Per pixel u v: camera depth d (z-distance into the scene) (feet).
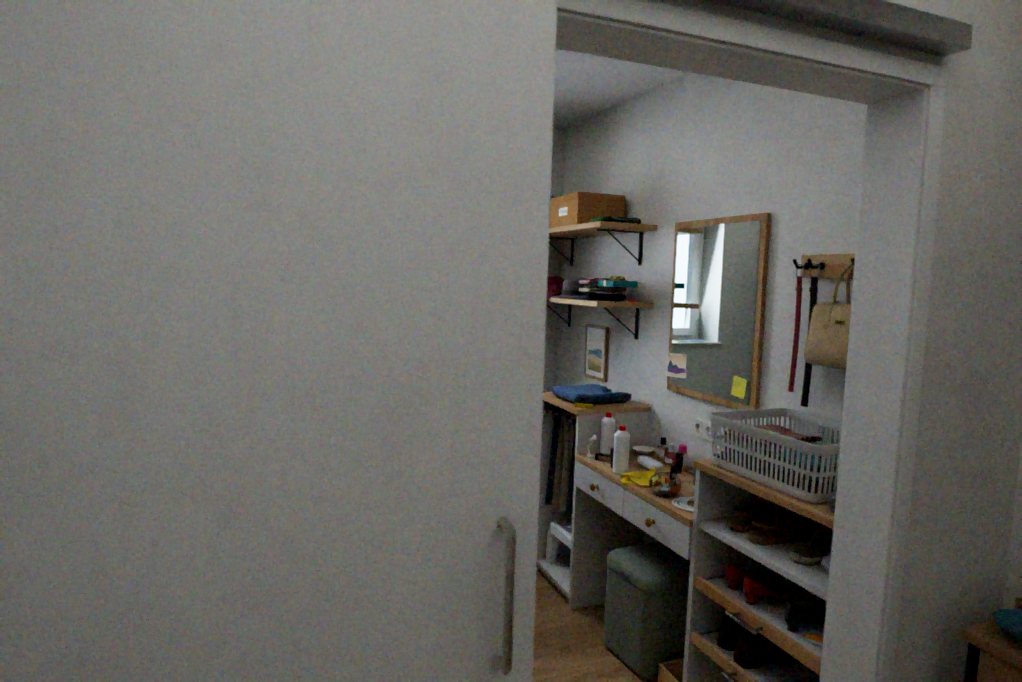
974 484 5.201
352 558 3.259
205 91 2.832
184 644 3.012
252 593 3.101
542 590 10.956
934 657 5.232
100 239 2.743
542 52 3.367
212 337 2.936
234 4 2.840
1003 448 5.292
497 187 3.349
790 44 4.108
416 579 3.390
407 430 3.299
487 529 3.507
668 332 10.076
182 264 2.865
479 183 3.313
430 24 3.150
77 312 2.737
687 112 9.606
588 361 12.395
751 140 8.364
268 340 3.023
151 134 2.774
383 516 3.296
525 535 3.592
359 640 3.311
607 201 10.924
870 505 5.043
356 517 3.247
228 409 2.988
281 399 3.068
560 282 12.527
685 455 9.446
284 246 3.010
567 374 13.334
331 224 3.075
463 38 3.214
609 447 9.988
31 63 2.595
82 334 2.752
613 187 11.607
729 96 8.748
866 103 5.028
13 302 2.651
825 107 7.260
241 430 3.017
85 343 2.759
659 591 8.332
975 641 4.784
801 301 7.413
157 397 2.878
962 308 4.952
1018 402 5.307
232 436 3.005
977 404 5.120
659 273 10.296
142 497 2.893
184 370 2.907
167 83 2.777
